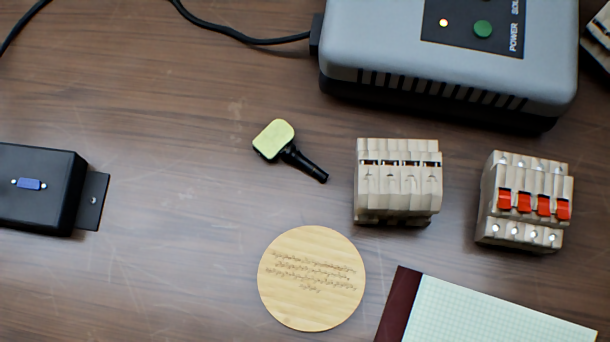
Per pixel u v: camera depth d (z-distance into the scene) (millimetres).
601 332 583
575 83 515
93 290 648
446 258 611
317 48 600
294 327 611
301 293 614
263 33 661
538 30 521
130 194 656
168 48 671
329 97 644
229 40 664
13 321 655
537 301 595
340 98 642
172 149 656
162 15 677
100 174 659
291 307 614
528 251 602
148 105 666
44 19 695
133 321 639
